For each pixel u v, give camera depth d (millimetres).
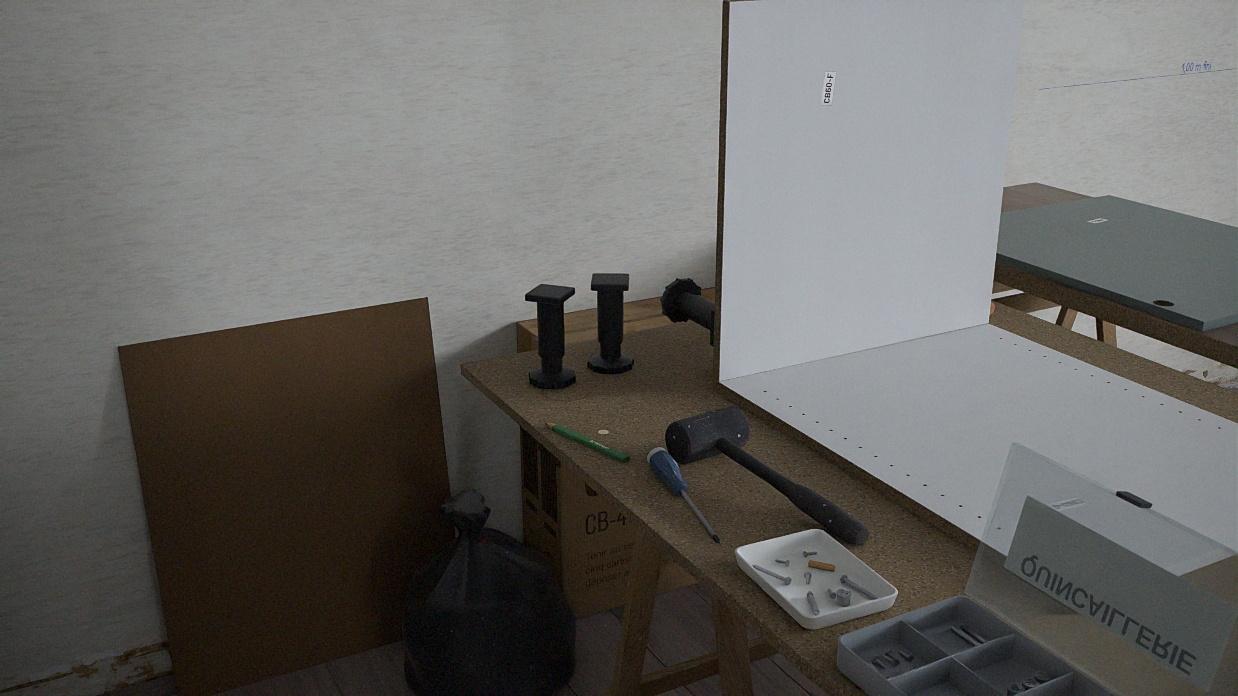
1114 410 1773
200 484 2340
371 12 2268
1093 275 2322
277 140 2258
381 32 2289
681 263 2776
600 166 2599
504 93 2444
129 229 2182
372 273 2427
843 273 1933
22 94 2034
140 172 2161
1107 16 3179
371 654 2541
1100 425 1724
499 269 2559
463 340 2570
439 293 2511
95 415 2254
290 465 2416
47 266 2135
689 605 2710
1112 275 2322
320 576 2480
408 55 2327
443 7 2330
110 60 2082
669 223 2727
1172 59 3348
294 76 2237
